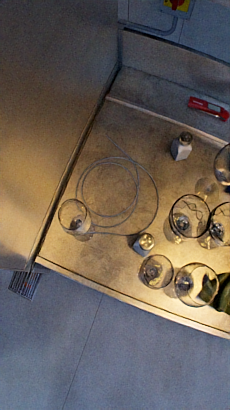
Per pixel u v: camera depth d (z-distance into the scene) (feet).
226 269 2.153
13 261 1.756
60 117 1.769
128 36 2.320
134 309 4.712
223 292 1.941
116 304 4.731
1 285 4.754
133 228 2.239
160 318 4.672
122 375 4.361
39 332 4.538
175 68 2.490
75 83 1.798
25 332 4.525
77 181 2.346
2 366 4.312
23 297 4.710
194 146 2.473
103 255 2.170
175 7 1.641
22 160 1.451
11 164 1.342
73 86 1.784
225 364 4.421
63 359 4.414
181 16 1.782
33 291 4.836
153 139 2.482
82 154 2.421
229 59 2.169
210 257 2.181
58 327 4.580
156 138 2.486
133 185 2.346
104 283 2.107
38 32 1.107
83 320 4.632
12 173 1.385
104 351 4.482
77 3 1.331
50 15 1.135
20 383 4.239
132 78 2.692
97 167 2.387
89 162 2.400
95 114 2.568
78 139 2.328
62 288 4.785
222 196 2.338
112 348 4.501
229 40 1.979
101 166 2.391
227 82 2.360
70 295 4.754
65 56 1.483
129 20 2.205
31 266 2.163
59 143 1.922
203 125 2.546
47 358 4.406
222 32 1.937
